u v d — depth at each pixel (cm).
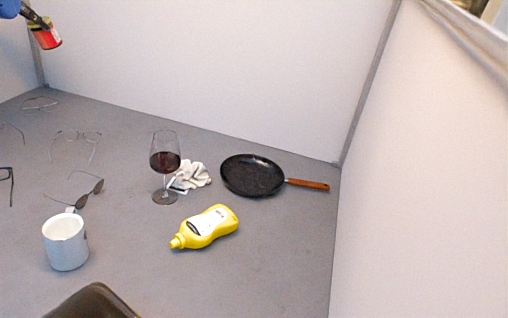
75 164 112.4
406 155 53.5
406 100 62.9
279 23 114.8
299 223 105.0
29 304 72.3
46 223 77.5
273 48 119.5
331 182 125.5
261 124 135.8
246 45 121.5
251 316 77.5
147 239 91.2
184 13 121.5
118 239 89.8
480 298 25.3
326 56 116.2
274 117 132.8
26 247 83.7
